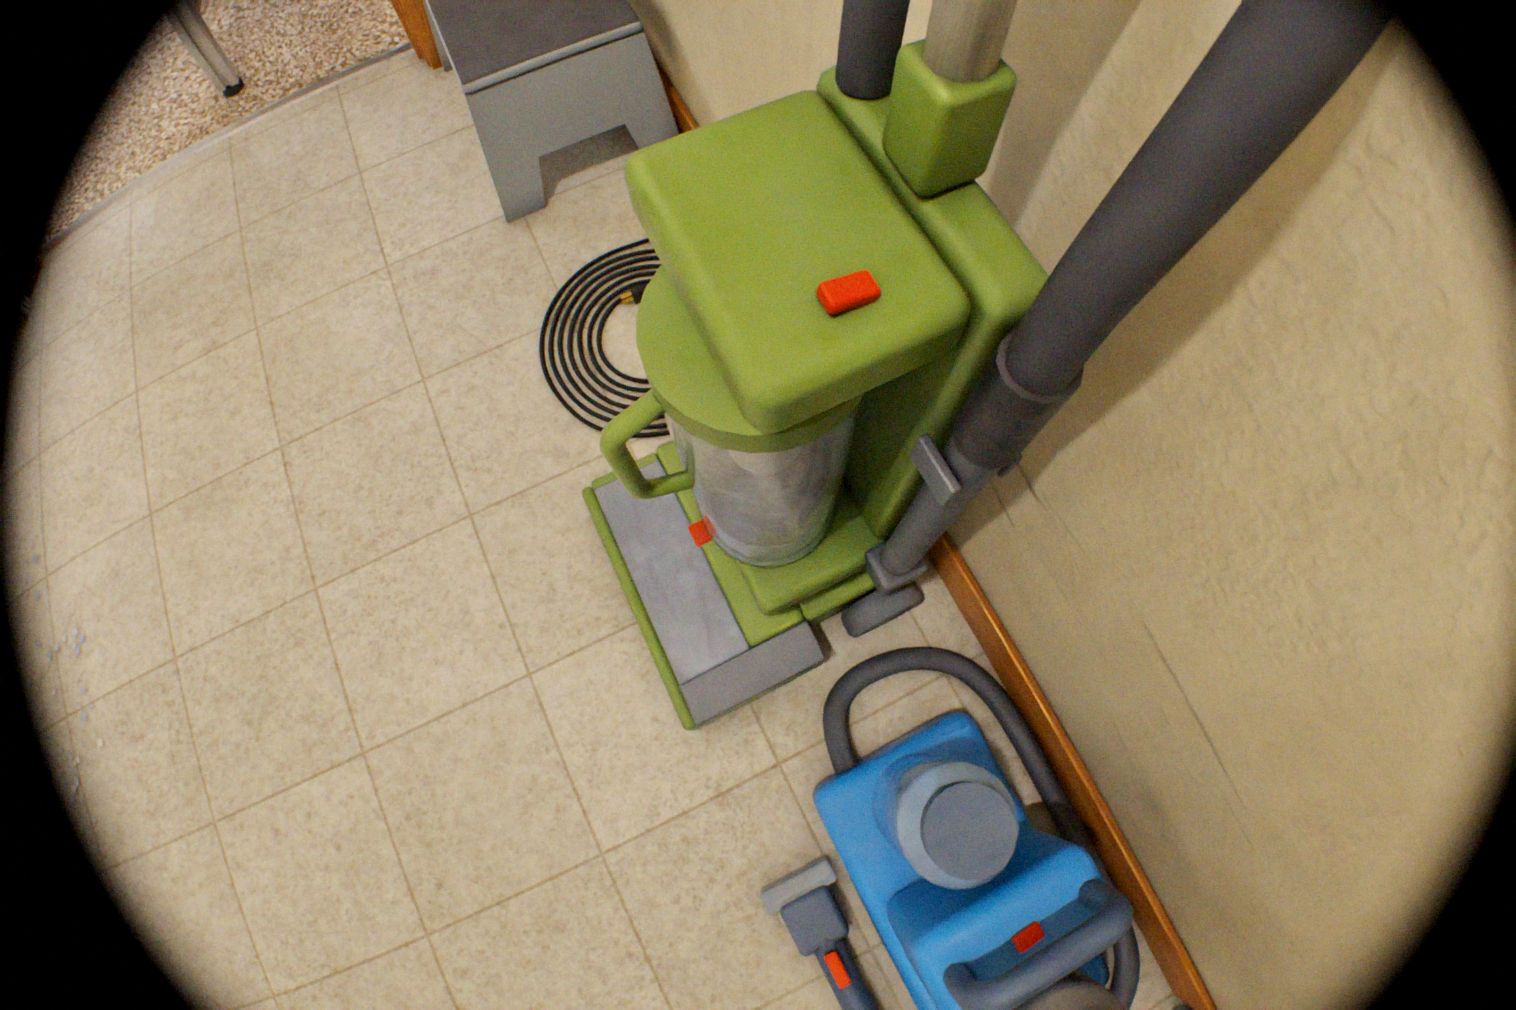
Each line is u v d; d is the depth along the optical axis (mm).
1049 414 304
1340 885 384
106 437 922
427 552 870
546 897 739
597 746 795
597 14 874
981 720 807
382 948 715
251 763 778
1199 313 328
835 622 844
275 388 948
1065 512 535
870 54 311
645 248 1025
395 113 1127
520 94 881
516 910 734
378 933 720
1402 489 259
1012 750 796
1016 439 328
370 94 1145
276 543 871
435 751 790
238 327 983
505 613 845
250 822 755
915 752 717
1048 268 423
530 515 887
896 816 695
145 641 824
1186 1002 673
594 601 851
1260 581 365
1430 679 276
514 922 730
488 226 1040
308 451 915
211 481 900
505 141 927
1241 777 452
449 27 871
